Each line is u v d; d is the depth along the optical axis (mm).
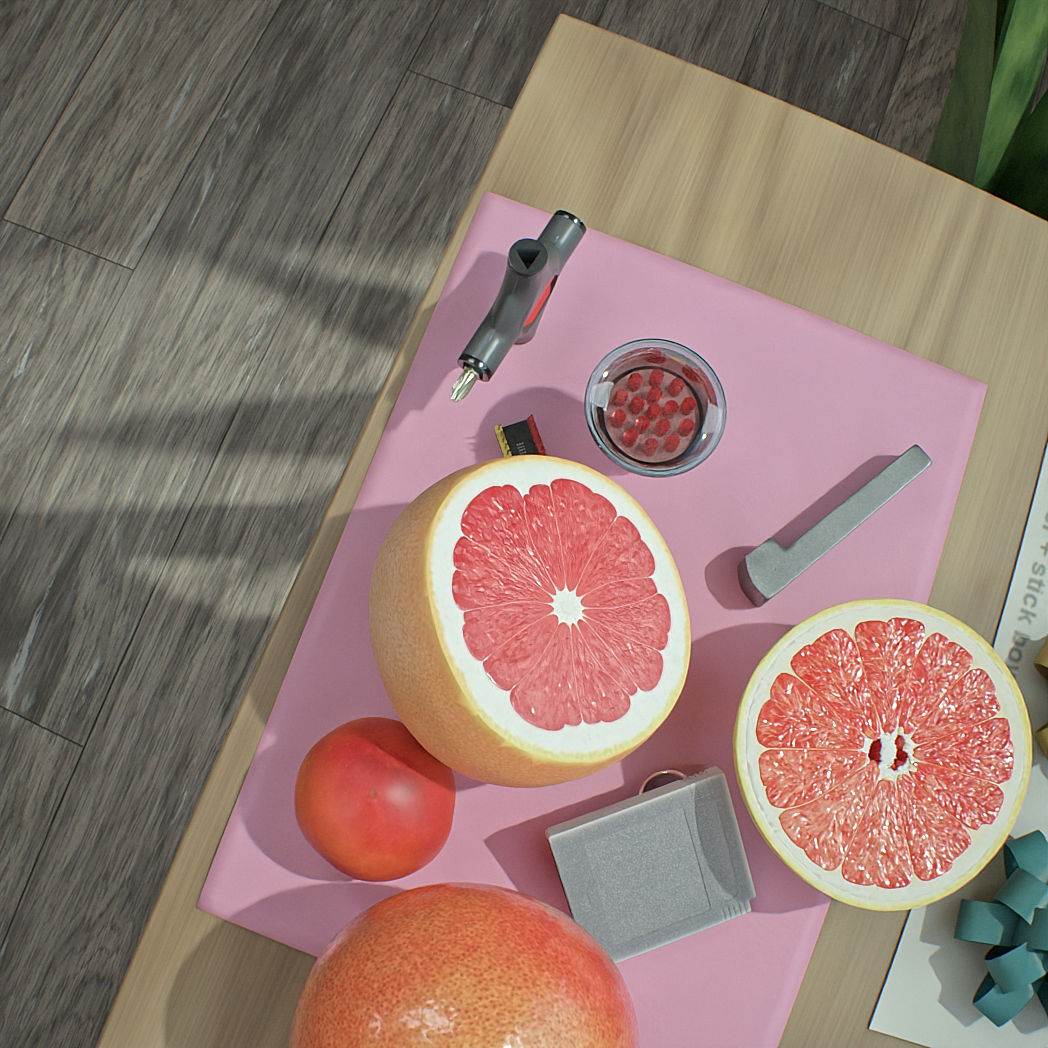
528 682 458
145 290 1370
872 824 487
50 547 1312
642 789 527
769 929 524
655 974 519
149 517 1322
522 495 478
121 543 1316
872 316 578
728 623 548
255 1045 508
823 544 538
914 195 591
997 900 517
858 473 563
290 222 1390
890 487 544
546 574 474
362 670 539
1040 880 501
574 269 577
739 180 589
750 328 575
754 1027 516
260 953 515
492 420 562
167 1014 509
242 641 1301
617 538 493
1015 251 588
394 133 1415
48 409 1340
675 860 509
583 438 562
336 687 537
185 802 1268
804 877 483
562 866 502
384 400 562
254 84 1422
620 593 487
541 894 524
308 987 443
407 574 456
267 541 1322
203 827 525
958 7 1481
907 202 591
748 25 1460
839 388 571
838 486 562
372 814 478
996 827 489
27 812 1259
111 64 1423
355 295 1376
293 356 1361
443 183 1405
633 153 590
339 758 487
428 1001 413
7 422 1336
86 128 1405
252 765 530
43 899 1243
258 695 536
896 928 526
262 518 1326
